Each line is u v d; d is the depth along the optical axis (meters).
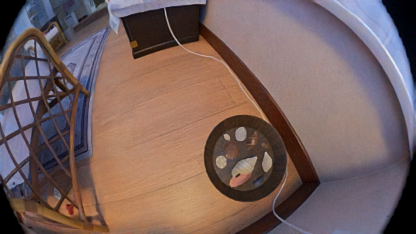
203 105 0.543
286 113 0.420
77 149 0.409
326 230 0.109
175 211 0.353
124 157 0.426
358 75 0.127
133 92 0.567
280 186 0.394
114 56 0.717
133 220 0.320
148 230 0.309
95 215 0.296
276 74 0.399
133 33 0.542
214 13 0.563
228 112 0.532
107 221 0.296
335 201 0.166
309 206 0.241
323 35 0.176
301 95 0.328
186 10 0.555
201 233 0.319
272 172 0.410
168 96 0.559
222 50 0.650
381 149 0.078
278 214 0.298
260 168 0.422
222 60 0.687
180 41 0.724
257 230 0.273
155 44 0.673
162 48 0.713
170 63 0.663
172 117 0.512
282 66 0.358
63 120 0.469
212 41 0.706
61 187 0.307
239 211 0.358
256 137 0.449
